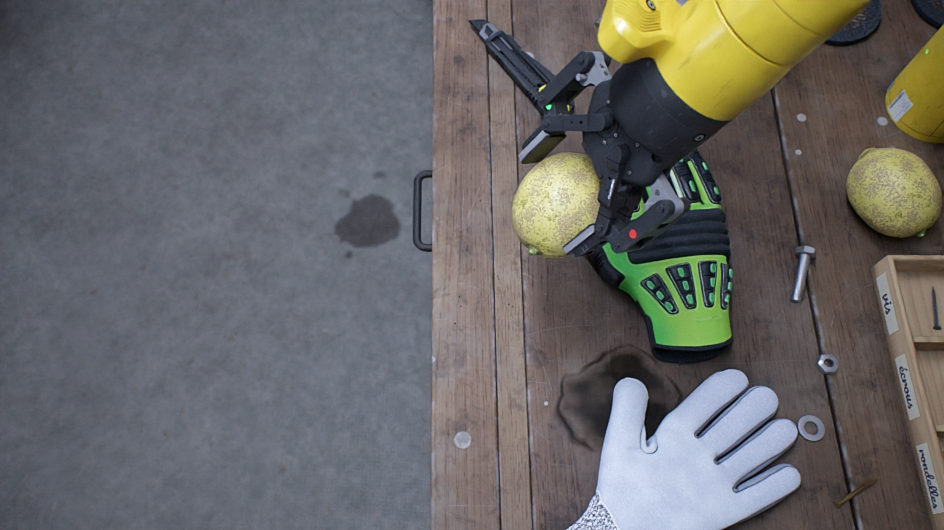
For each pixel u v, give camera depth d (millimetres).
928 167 817
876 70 932
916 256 805
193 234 1792
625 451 727
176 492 1580
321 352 1695
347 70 1970
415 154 1885
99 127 1889
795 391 785
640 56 501
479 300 813
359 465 1608
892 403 784
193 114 1910
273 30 2009
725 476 726
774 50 473
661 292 774
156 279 1749
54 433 1619
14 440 1612
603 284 823
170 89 1935
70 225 1792
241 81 1949
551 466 751
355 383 1671
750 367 793
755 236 848
